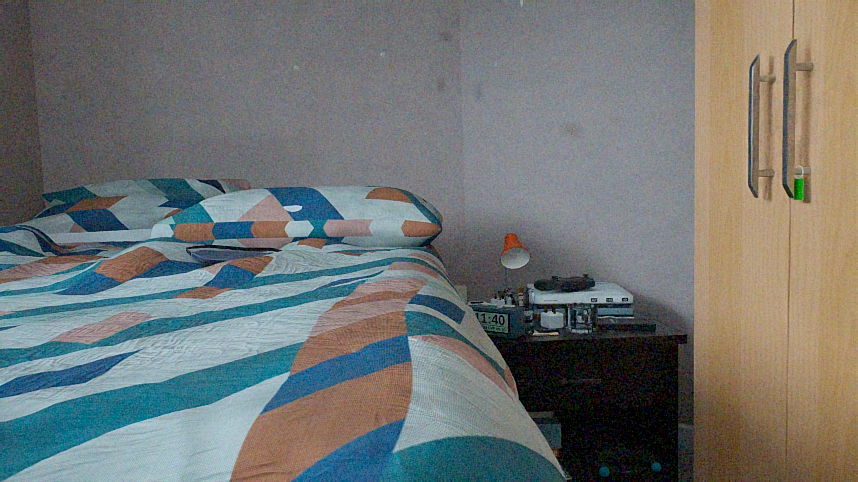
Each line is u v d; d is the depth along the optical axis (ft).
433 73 7.304
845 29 2.693
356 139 7.322
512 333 4.470
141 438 1.154
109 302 2.647
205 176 7.270
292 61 7.212
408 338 1.683
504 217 7.046
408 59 7.276
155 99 7.170
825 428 2.914
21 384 1.451
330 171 7.337
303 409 1.159
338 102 7.276
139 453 1.096
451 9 7.254
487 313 4.581
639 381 4.563
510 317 4.469
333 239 4.907
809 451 3.037
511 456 1.164
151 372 1.506
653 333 4.551
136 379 1.442
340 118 7.293
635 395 4.570
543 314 4.863
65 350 1.768
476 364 1.678
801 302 3.058
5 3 6.602
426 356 1.524
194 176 7.263
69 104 7.127
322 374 1.391
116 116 7.164
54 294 2.897
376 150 7.344
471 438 1.128
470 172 7.344
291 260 3.568
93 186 6.779
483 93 7.111
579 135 6.294
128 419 1.229
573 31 6.245
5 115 6.536
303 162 7.313
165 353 1.694
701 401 4.209
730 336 3.755
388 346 1.598
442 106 7.341
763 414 3.422
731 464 3.795
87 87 7.122
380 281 2.738
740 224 3.593
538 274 6.784
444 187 7.420
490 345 2.647
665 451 4.723
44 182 7.184
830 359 2.863
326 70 7.240
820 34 2.852
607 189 6.126
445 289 3.084
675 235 5.689
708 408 4.096
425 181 7.403
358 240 4.911
